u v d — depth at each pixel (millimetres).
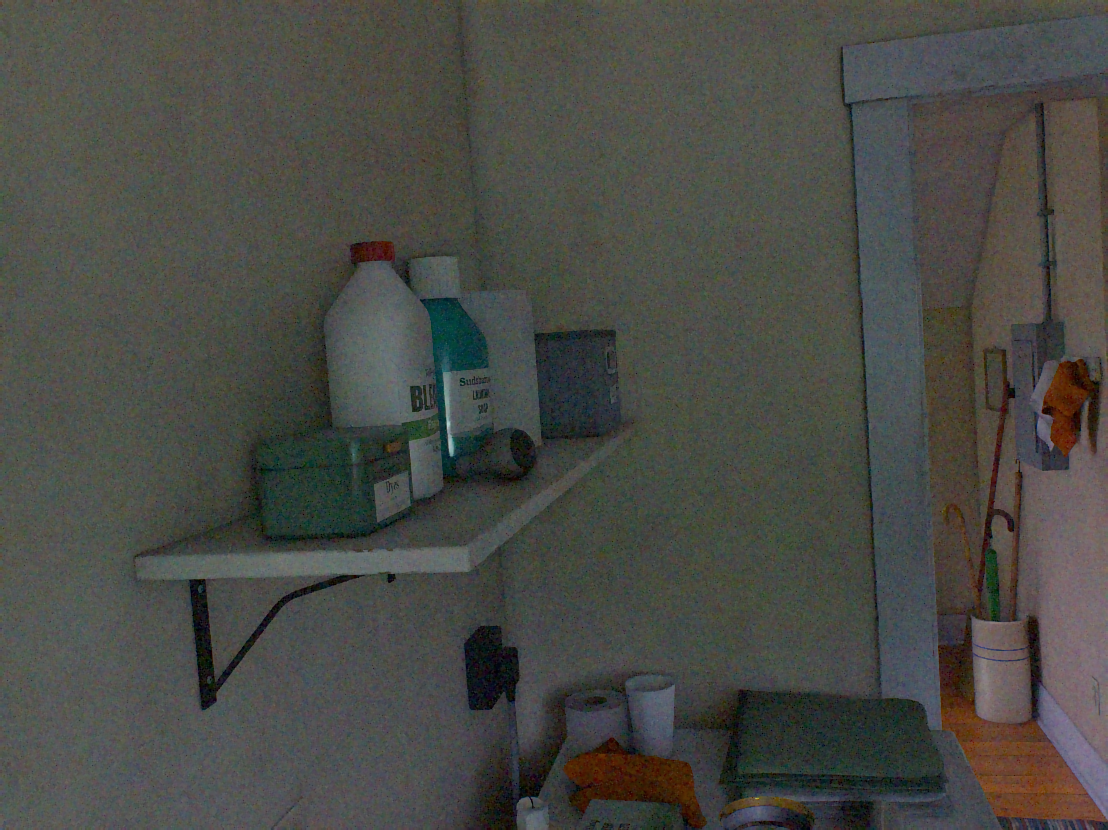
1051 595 3876
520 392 1386
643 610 1949
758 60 1829
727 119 1848
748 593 1908
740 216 1857
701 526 1915
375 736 1321
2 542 696
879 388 1816
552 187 1920
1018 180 4002
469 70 1933
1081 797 3432
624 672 1966
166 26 933
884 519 1832
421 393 1038
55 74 778
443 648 1614
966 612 5126
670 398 1908
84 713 769
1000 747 3874
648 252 1894
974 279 4860
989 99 1792
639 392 1918
